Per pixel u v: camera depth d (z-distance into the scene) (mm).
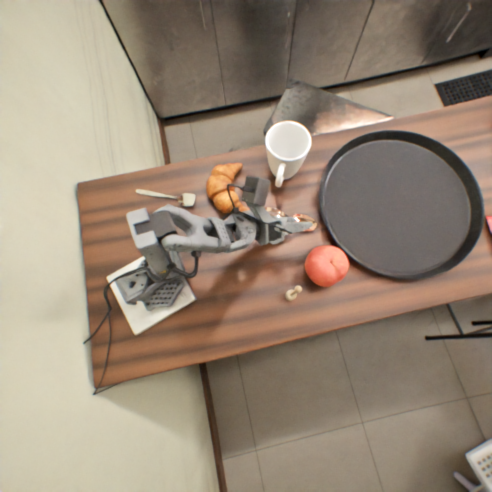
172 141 1859
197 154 1836
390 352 1540
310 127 1479
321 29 1463
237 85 1668
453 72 1983
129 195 611
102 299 557
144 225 323
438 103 1926
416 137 626
